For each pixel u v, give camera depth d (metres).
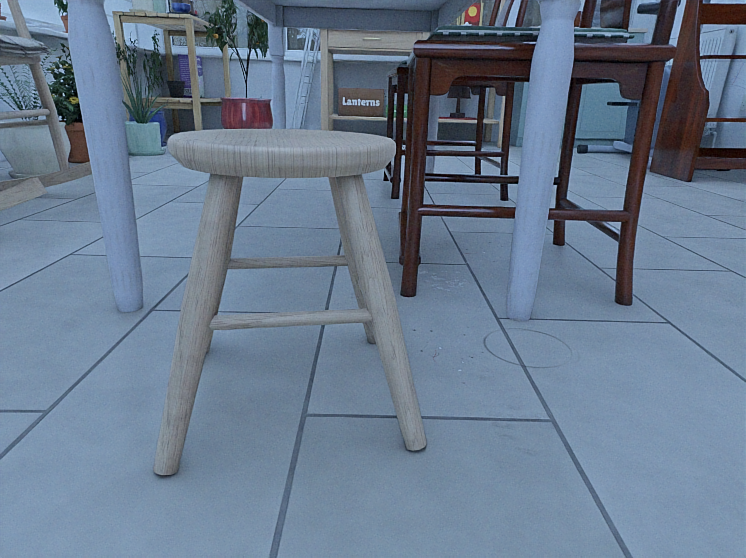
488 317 0.915
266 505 0.489
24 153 2.000
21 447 0.561
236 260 0.694
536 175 0.815
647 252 1.330
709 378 0.738
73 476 0.521
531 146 0.807
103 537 0.453
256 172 0.467
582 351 0.803
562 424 0.623
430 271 1.143
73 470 0.529
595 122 3.902
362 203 0.525
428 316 0.911
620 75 0.877
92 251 1.211
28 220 1.460
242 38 5.468
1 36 1.361
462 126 4.374
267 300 0.960
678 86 2.559
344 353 0.774
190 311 0.503
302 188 2.064
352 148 0.484
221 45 3.083
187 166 0.504
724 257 1.305
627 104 3.309
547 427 0.616
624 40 0.888
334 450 0.565
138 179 2.142
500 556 0.444
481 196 2.006
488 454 0.567
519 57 0.861
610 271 1.177
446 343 0.814
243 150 0.457
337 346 0.795
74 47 0.753
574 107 1.248
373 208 1.747
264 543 0.449
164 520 0.471
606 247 1.365
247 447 0.567
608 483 0.531
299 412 0.630
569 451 0.576
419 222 0.956
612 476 0.541
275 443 0.574
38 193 1.258
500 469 0.545
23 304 0.915
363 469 0.539
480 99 2.193
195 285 0.502
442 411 0.640
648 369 0.756
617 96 3.843
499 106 4.323
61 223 1.441
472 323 0.889
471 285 1.066
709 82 3.120
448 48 0.857
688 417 0.646
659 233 1.521
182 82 3.849
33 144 2.000
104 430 0.590
